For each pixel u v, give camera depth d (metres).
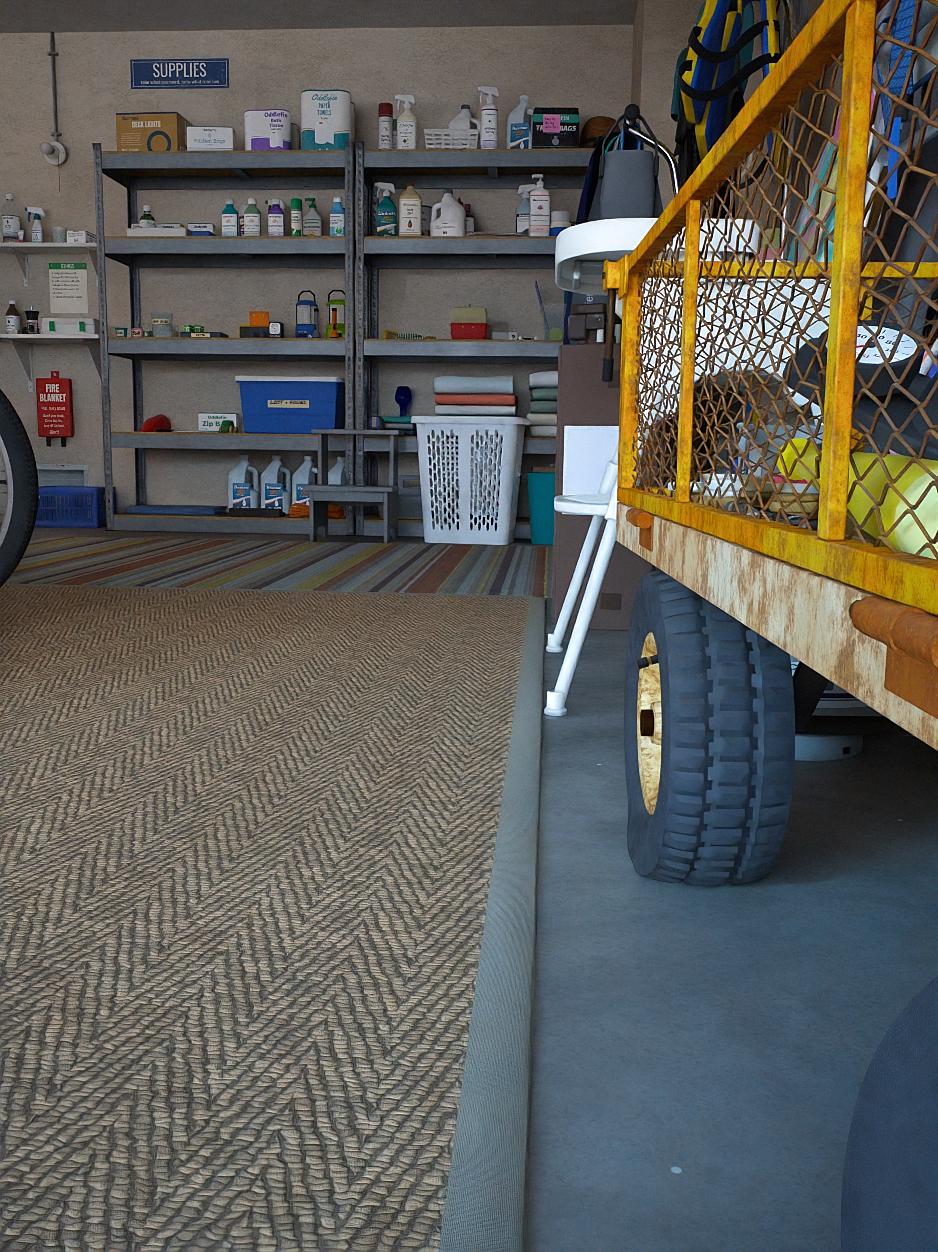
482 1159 0.650
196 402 5.789
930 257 1.786
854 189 0.483
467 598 3.120
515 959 0.907
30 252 5.708
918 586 0.396
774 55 2.543
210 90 5.551
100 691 1.875
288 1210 0.605
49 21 5.421
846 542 0.496
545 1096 0.726
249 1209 0.606
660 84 4.751
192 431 5.814
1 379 5.850
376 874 1.085
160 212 5.659
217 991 0.848
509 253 5.128
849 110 0.479
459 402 5.264
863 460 0.647
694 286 0.856
